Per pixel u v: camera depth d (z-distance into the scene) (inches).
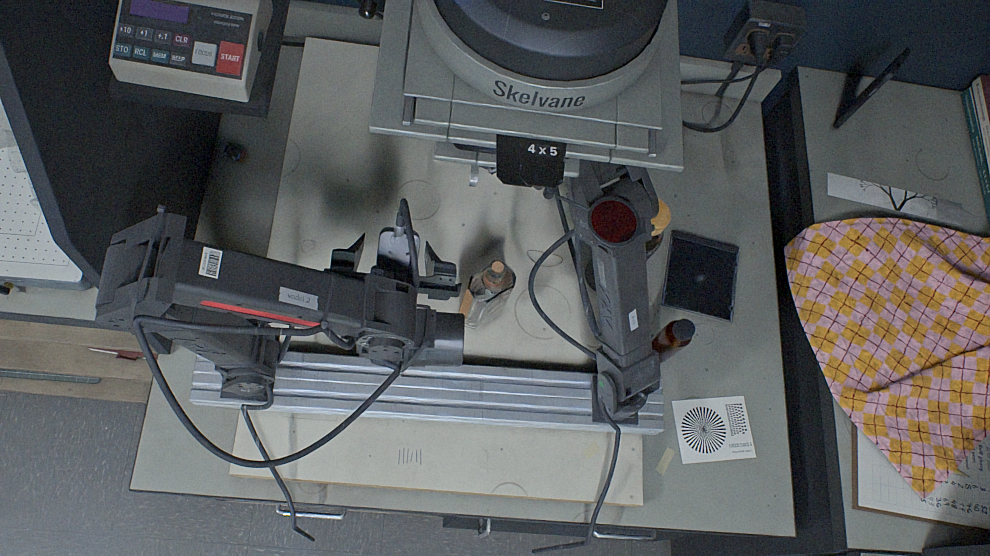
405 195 50.10
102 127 32.19
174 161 42.54
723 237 54.03
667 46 26.48
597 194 34.03
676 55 26.40
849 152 53.36
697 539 65.87
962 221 52.70
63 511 68.75
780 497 48.01
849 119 54.40
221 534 70.03
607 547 74.63
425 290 38.27
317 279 30.32
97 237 32.94
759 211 55.23
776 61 52.61
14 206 40.36
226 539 69.94
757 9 49.35
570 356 47.86
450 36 23.04
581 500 44.84
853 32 51.97
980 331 48.02
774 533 47.15
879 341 47.78
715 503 47.28
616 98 24.62
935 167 54.03
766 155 60.69
